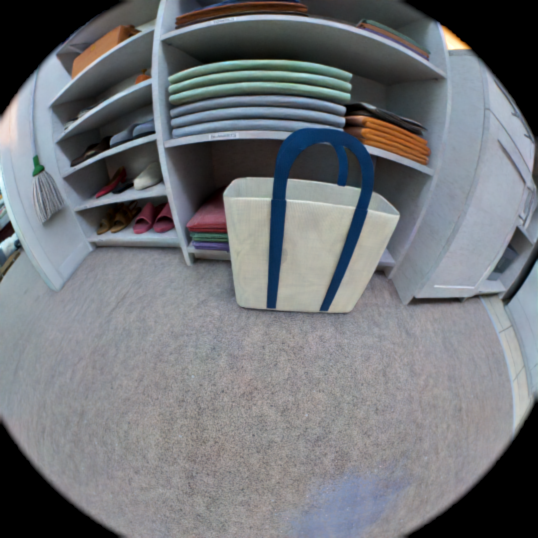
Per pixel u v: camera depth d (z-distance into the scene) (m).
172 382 0.359
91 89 0.282
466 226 0.271
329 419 0.304
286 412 0.323
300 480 0.199
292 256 0.383
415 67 0.152
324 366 0.402
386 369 0.376
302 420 0.308
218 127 0.359
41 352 0.291
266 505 0.151
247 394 0.355
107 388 0.306
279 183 0.275
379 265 0.640
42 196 0.325
